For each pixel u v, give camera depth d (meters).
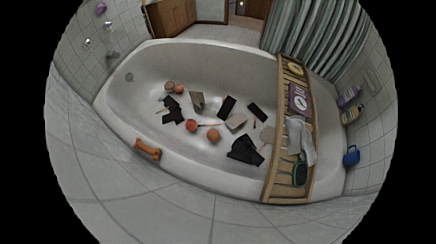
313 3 0.199
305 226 0.071
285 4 0.303
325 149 0.415
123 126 0.345
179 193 0.171
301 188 0.241
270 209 0.187
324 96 0.492
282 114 0.345
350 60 0.282
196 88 0.892
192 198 0.172
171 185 0.196
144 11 0.854
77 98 0.199
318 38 0.334
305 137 0.288
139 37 0.638
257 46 1.467
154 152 0.286
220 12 1.636
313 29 0.345
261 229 0.091
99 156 0.096
